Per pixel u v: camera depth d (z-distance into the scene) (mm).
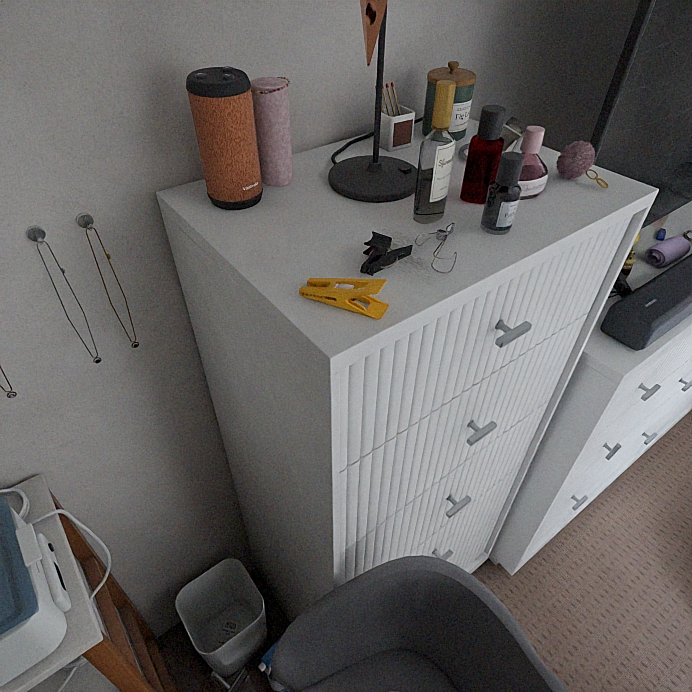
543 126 1245
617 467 1777
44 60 581
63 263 717
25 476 882
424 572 777
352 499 728
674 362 1271
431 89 831
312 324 515
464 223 669
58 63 590
